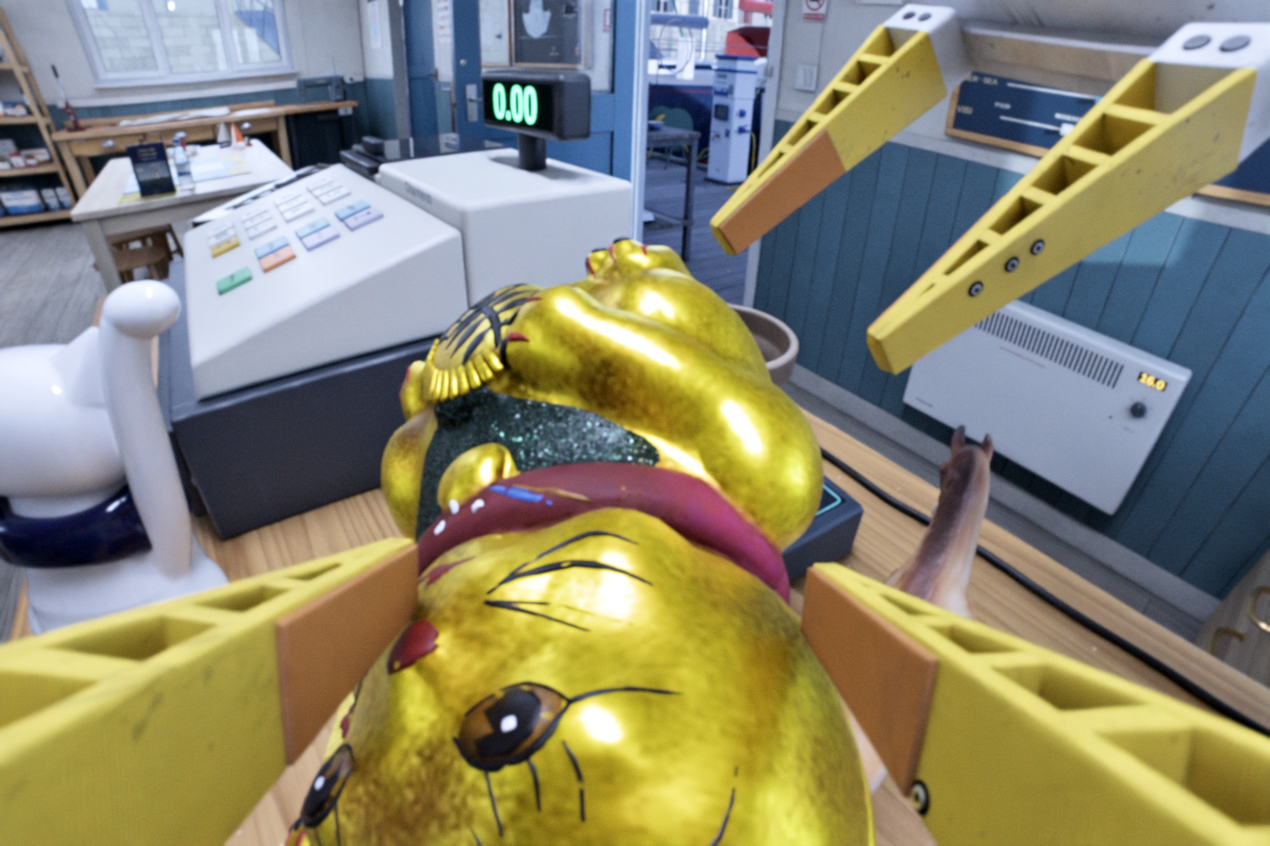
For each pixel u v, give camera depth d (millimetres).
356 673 70
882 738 62
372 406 405
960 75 168
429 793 71
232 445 354
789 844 65
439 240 393
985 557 387
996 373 1655
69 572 235
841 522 363
